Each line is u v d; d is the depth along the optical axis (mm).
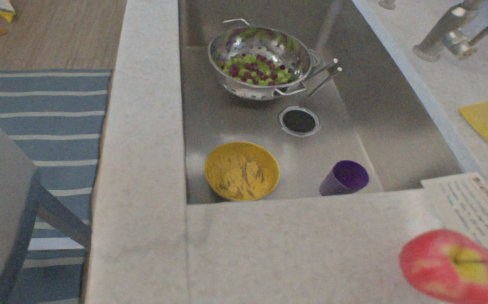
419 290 295
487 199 402
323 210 367
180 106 441
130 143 393
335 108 814
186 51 885
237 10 807
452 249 281
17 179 471
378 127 683
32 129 1426
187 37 865
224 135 717
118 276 297
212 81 823
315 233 348
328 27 878
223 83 706
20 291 1027
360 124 753
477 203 396
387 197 388
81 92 1599
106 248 312
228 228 340
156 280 299
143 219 335
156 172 372
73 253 1114
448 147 494
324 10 835
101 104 1561
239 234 337
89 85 1634
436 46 559
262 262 322
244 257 323
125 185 357
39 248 921
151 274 302
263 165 647
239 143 633
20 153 483
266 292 304
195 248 323
